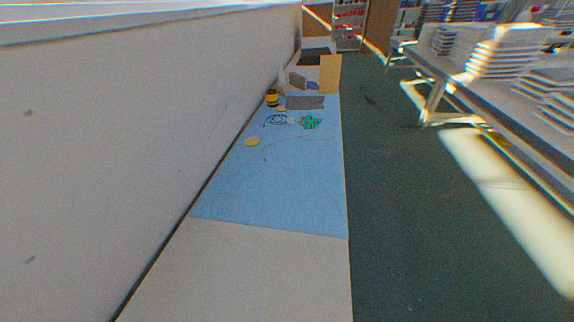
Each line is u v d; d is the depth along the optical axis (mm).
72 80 467
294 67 2565
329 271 620
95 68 512
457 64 2061
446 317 1044
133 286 663
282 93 1787
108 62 541
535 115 1223
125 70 588
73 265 494
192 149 916
